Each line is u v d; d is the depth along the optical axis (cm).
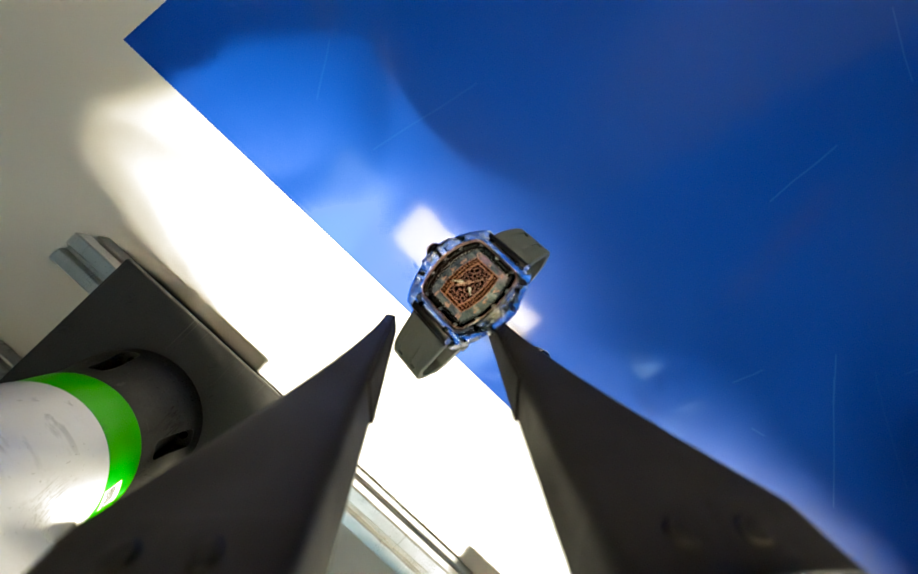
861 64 48.0
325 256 42.5
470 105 44.0
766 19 47.1
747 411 45.9
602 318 44.7
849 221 47.5
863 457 47.0
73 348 35.9
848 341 47.2
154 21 41.4
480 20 44.3
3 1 40.3
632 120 45.5
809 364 46.7
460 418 43.3
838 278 47.2
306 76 42.6
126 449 28.7
